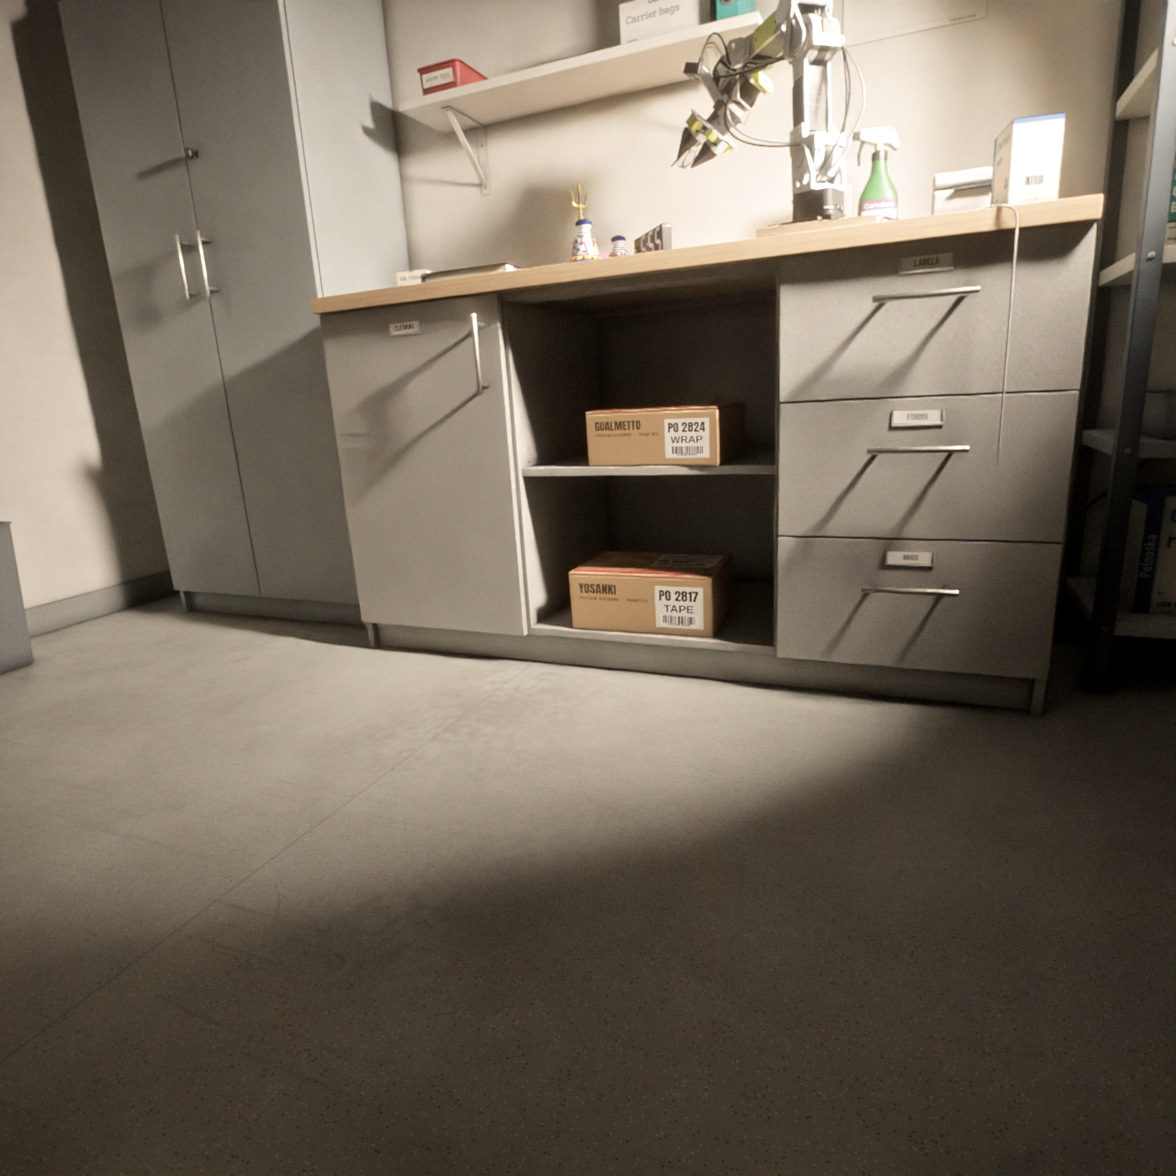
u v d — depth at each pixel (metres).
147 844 1.145
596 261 1.466
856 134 1.573
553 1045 0.749
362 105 2.048
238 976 0.864
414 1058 0.743
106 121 2.068
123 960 0.899
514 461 1.701
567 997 0.809
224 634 2.227
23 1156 0.659
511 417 1.674
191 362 2.177
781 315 1.377
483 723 1.511
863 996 0.786
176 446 2.292
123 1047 0.772
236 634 2.220
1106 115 1.553
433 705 1.616
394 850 1.096
